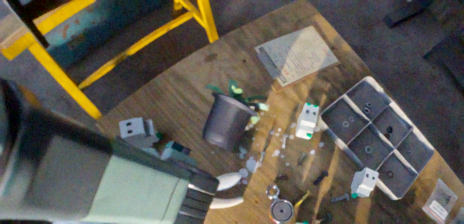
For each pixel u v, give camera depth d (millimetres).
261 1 1385
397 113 844
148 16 998
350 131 759
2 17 480
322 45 727
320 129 712
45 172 78
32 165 67
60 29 600
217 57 560
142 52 997
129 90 968
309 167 687
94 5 680
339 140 705
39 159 72
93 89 855
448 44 2109
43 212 82
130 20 920
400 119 858
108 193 128
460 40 2364
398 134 854
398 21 1931
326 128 692
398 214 829
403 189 837
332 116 731
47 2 348
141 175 155
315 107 620
